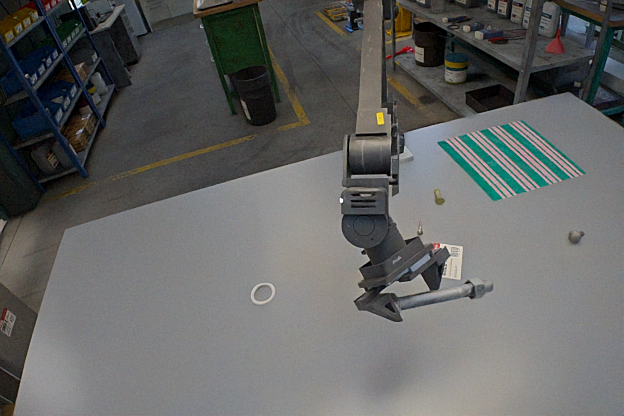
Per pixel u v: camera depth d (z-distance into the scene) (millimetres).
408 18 4098
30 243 2505
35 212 2776
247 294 873
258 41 3027
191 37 5440
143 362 784
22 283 2225
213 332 814
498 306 754
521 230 883
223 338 800
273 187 1147
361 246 449
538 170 1022
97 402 729
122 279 968
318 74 3707
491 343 701
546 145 1095
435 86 2937
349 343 749
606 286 739
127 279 965
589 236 837
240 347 778
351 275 867
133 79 4540
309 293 849
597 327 682
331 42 4313
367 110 512
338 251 925
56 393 753
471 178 1041
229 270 935
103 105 3782
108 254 1045
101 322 876
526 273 798
